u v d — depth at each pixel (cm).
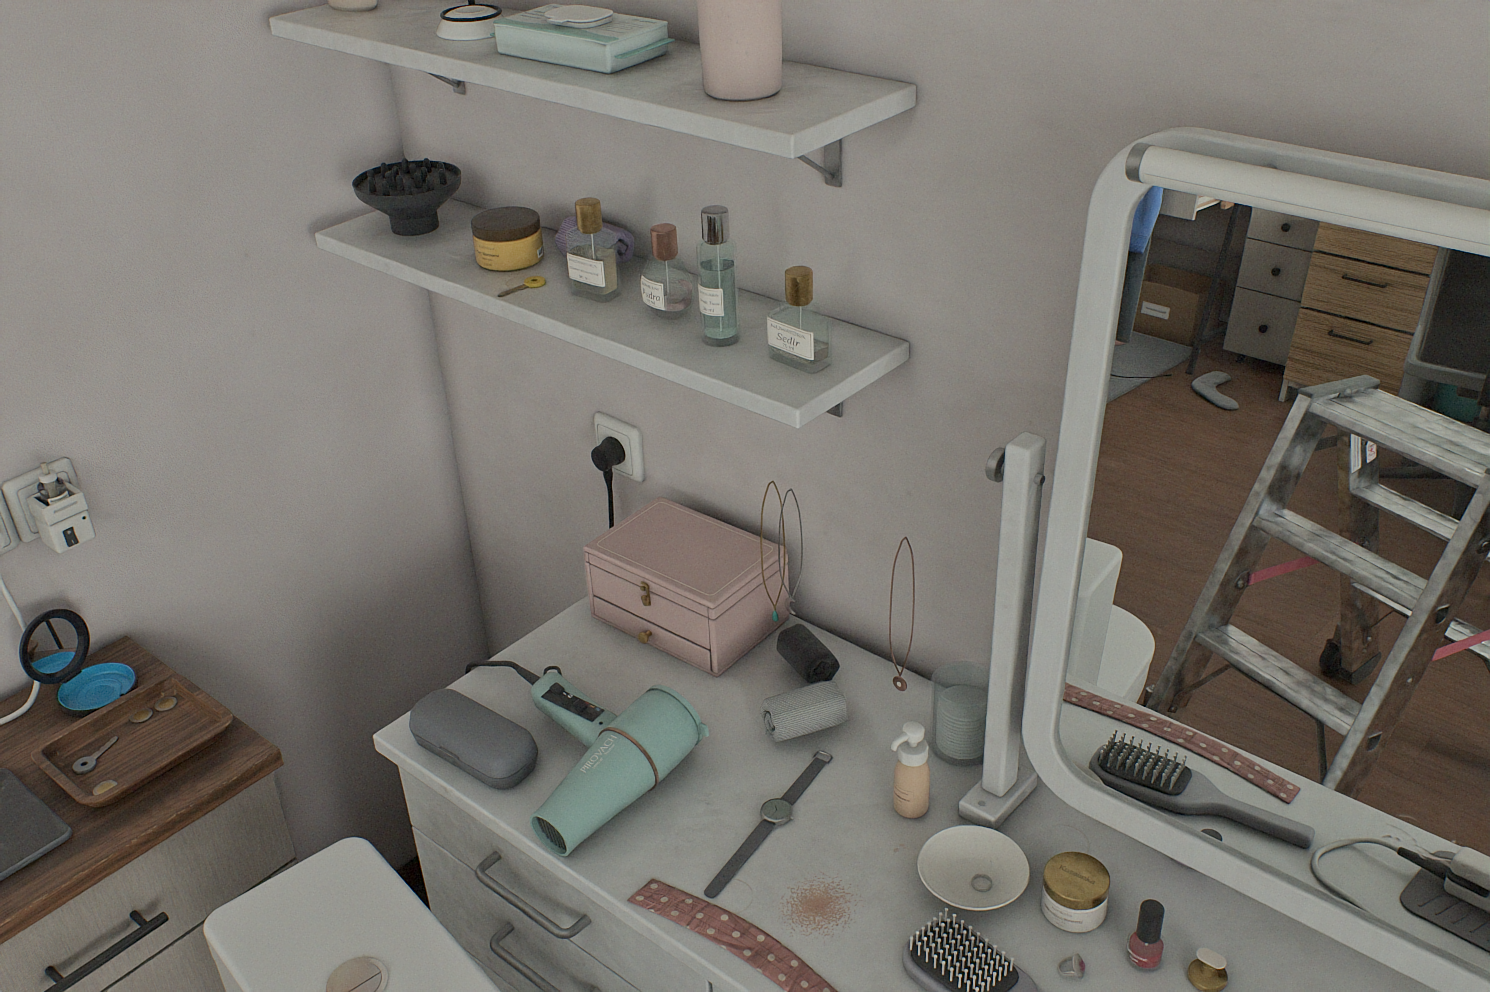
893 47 132.8
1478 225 87.8
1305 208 94.3
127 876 152.2
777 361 144.0
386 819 232.1
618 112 133.6
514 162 177.5
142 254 168.1
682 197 160.3
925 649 166.0
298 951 132.2
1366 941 119.2
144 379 173.5
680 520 176.2
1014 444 124.0
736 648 167.9
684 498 184.2
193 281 174.4
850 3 133.9
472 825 156.8
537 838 145.5
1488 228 87.5
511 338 194.5
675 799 149.6
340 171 185.5
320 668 210.6
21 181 154.7
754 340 148.4
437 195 173.2
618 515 195.8
